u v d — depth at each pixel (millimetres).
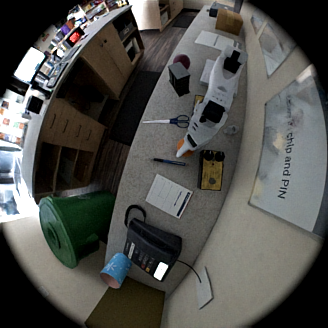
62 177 1018
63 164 1021
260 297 52
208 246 288
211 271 201
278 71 127
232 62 136
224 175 318
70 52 493
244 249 146
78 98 1139
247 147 270
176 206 328
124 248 330
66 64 463
